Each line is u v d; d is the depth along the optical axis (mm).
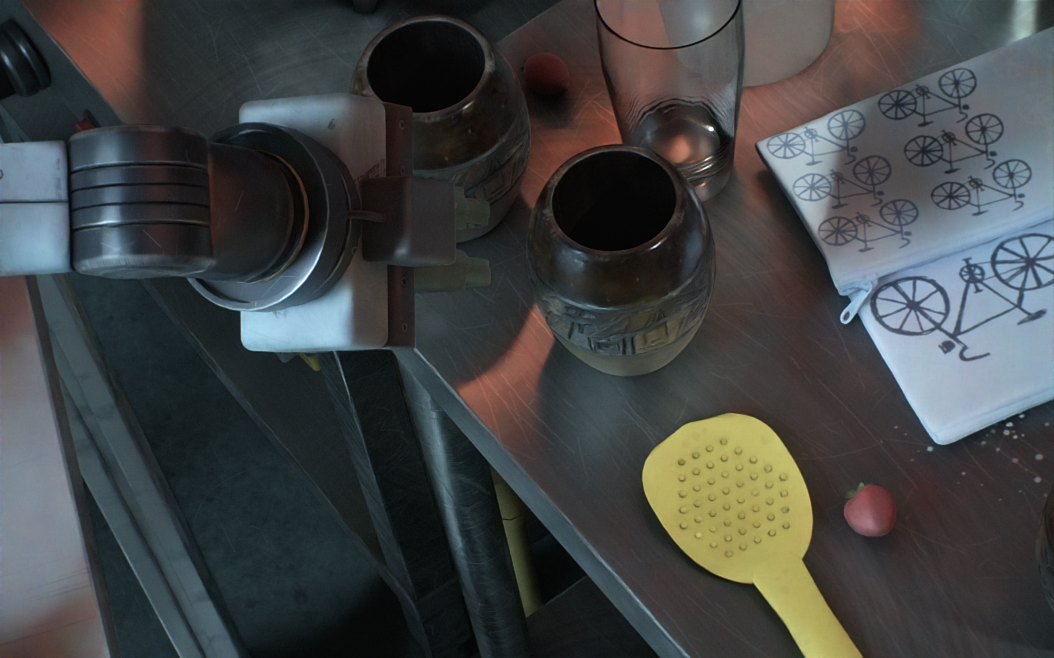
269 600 2039
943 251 1192
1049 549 1033
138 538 1623
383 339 921
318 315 906
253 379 1967
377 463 1665
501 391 1192
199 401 2150
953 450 1150
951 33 1280
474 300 1222
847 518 1121
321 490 1907
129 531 1613
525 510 1740
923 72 1268
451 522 1547
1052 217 1204
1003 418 1149
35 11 1590
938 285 1190
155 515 1605
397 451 1670
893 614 1109
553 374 1194
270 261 872
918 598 1112
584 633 1776
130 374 2172
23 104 2142
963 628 1102
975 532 1127
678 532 1134
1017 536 1123
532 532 1880
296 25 1562
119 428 1508
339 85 1533
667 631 1116
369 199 908
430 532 1783
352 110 908
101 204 813
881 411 1165
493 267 1231
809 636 1096
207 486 2103
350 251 895
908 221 1201
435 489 1521
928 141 1227
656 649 1146
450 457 1468
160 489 1588
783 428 1166
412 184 903
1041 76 1240
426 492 1737
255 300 891
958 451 1150
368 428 1625
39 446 1177
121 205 811
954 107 1235
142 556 1644
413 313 942
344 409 1622
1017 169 1215
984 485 1139
